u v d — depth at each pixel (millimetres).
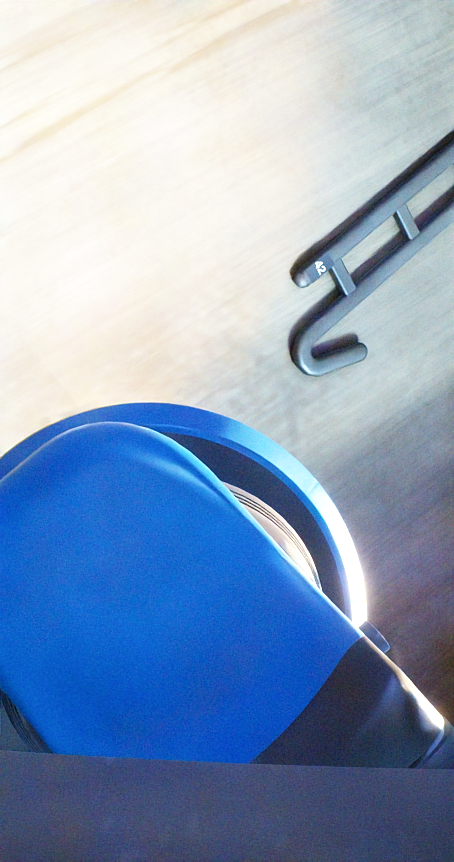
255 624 221
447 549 746
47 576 216
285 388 663
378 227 676
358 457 697
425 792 126
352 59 648
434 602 748
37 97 562
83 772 128
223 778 128
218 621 220
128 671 218
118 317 604
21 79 556
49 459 219
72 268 586
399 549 726
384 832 114
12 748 292
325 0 633
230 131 618
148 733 217
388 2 654
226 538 221
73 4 562
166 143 600
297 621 221
